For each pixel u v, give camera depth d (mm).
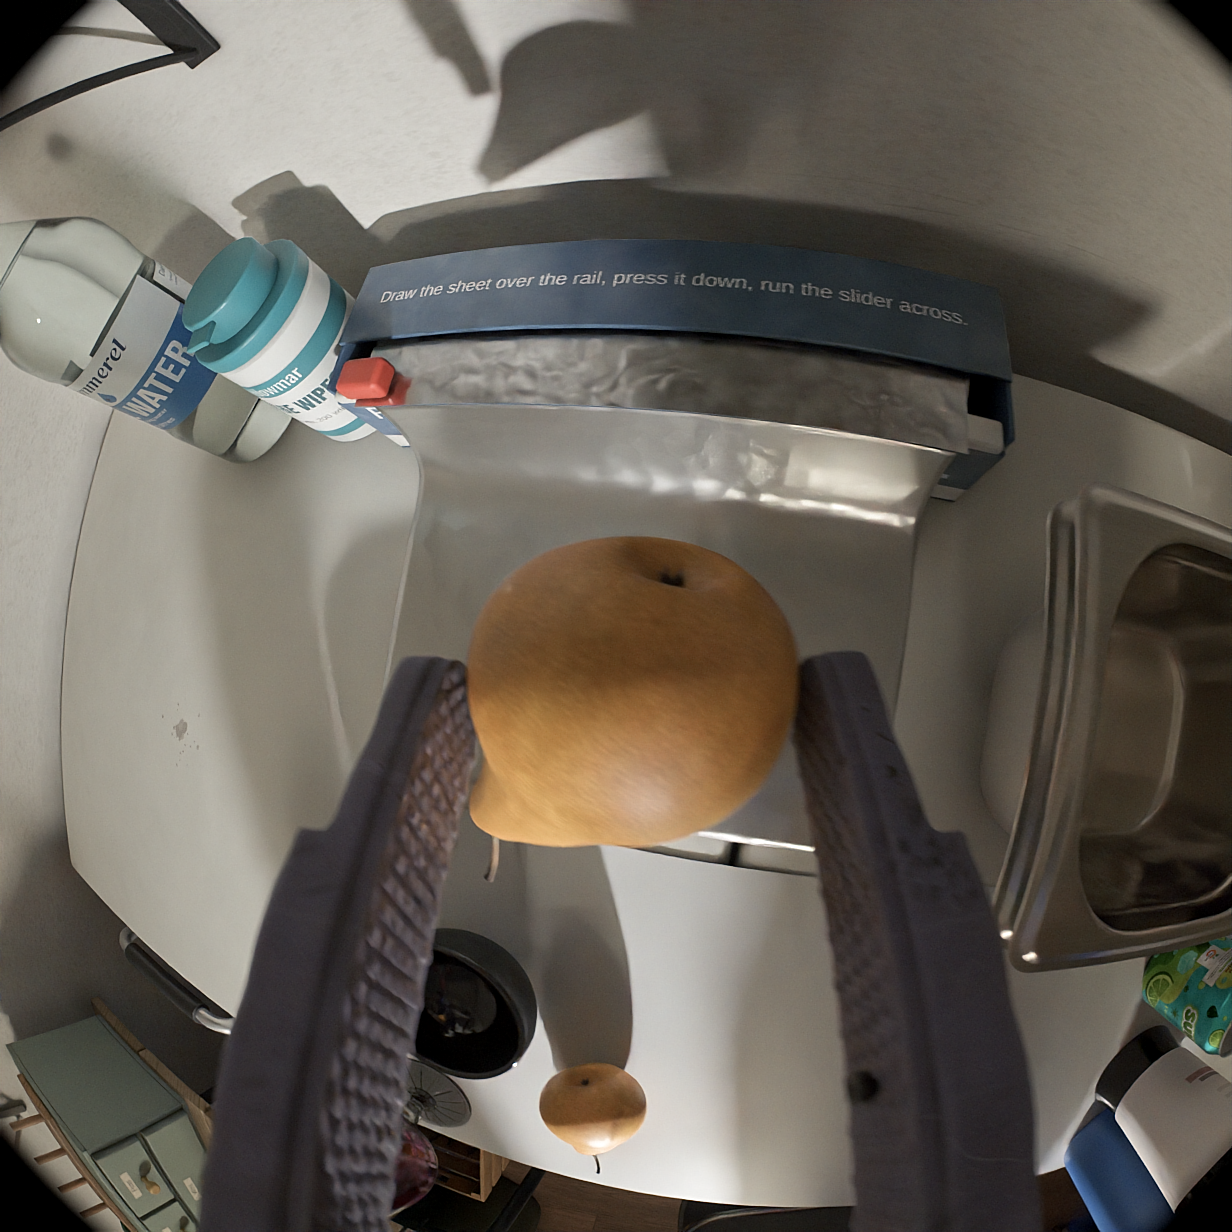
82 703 412
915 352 202
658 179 250
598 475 305
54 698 441
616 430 269
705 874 279
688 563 103
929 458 228
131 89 102
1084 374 306
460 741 104
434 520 332
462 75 174
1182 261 152
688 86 178
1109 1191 97
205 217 251
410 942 70
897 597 277
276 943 55
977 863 251
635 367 231
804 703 103
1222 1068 141
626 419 257
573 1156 268
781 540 291
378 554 338
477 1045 261
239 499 374
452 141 223
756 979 266
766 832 277
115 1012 431
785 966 264
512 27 144
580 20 141
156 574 391
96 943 443
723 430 250
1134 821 196
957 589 271
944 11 93
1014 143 150
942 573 273
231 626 361
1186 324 195
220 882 345
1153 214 137
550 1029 284
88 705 408
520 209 286
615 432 271
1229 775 146
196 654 368
